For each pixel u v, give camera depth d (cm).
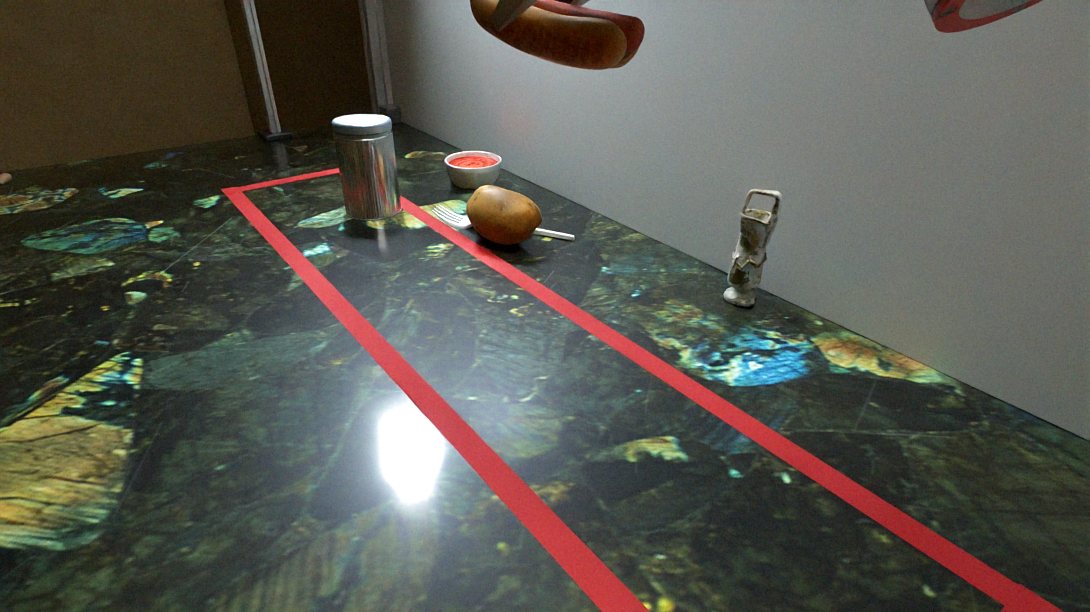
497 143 111.6
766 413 54.5
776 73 64.2
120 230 86.6
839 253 64.8
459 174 101.0
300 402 54.9
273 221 90.2
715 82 70.5
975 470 48.9
